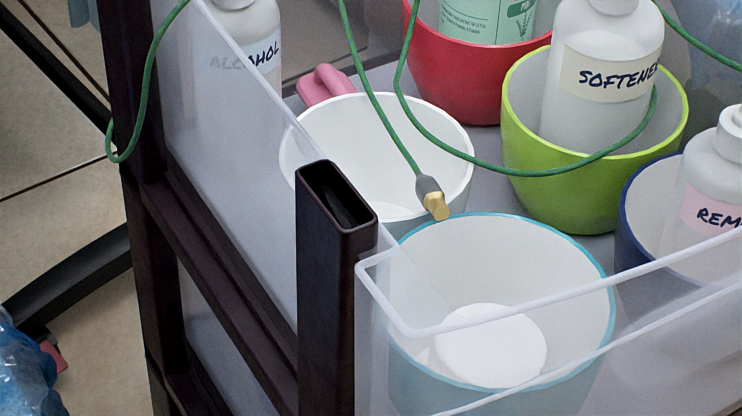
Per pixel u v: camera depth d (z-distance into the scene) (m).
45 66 1.452
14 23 1.499
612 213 0.791
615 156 0.754
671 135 0.769
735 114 0.672
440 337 0.694
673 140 0.769
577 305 0.711
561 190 0.779
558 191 0.781
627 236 0.712
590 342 0.699
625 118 0.769
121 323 1.370
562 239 0.702
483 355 0.686
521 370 0.681
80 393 1.304
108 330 1.363
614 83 0.747
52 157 1.548
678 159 0.760
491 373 0.678
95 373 1.323
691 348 0.727
